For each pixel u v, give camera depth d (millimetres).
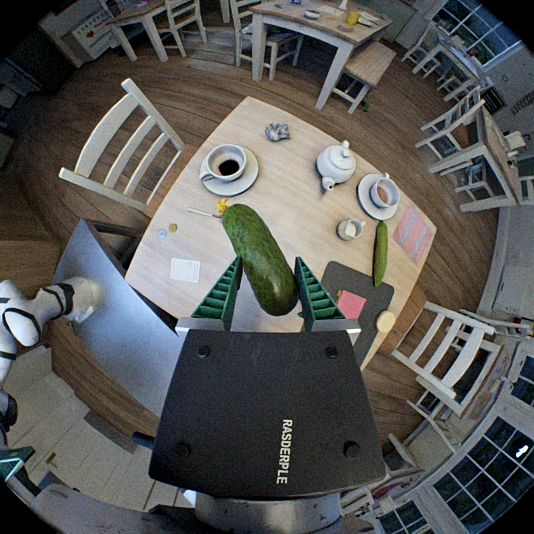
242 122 462
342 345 88
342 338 92
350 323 113
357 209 503
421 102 1229
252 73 1036
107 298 562
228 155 441
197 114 1128
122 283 563
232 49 1064
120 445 1102
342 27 406
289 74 1138
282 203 489
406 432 1536
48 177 1013
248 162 461
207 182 455
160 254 476
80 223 529
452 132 814
